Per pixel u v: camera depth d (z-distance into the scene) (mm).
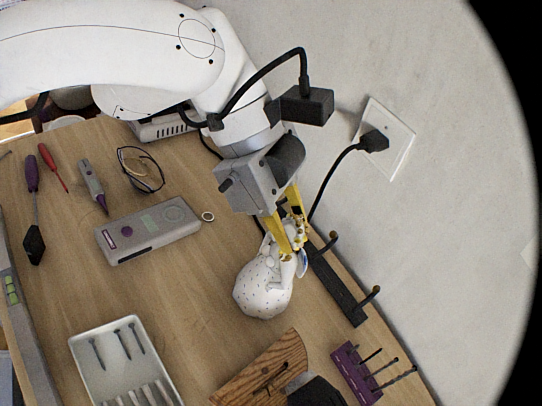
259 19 531
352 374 386
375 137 382
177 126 706
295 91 280
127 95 265
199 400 400
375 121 394
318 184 564
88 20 183
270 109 298
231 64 288
